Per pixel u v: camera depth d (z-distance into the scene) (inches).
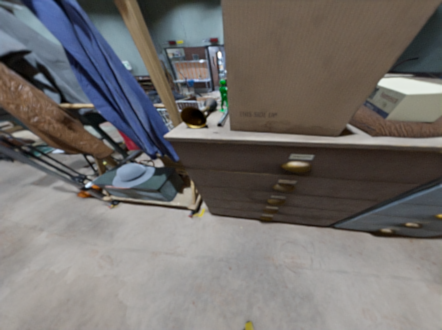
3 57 24.84
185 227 39.91
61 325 25.00
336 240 35.75
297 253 33.52
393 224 29.30
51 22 13.53
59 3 13.50
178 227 39.98
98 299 27.73
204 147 16.81
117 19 202.01
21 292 28.97
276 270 30.84
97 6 193.54
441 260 31.49
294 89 11.64
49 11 13.29
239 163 18.56
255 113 14.24
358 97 11.11
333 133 14.15
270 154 16.31
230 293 27.89
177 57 317.89
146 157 73.20
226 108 25.93
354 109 11.89
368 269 30.51
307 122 13.79
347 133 15.25
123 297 27.87
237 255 33.54
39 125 24.70
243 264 31.97
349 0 7.53
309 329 23.79
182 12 187.69
